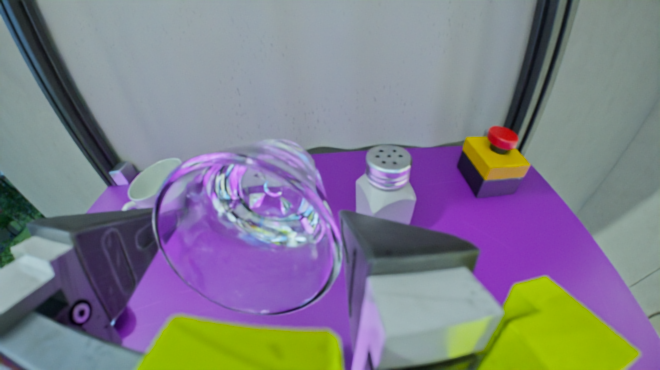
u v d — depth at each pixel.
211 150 0.366
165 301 0.188
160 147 0.369
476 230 0.221
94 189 0.500
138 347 0.148
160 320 0.171
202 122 0.330
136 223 0.064
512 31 0.226
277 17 0.236
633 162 0.382
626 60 0.244
